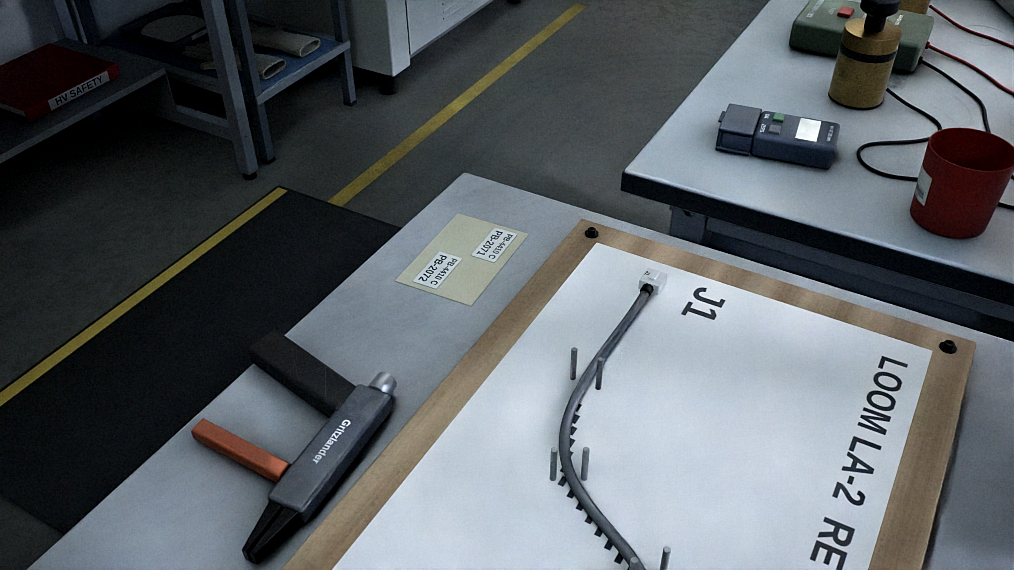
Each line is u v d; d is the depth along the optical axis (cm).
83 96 237.6
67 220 246.4
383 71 288.5
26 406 193.2
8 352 206.8
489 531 60.6
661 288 79.4
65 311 217.6
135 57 273.1
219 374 200.2
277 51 275.2
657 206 249.6
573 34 334.9
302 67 267.3
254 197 254.3
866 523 60.9
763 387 70.6
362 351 76.7
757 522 61.1
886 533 60.4
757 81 113.6
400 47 285.8
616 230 86.6
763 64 117.2
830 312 77.4
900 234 88.8
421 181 260.0
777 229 92.6
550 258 83.4
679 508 62.0
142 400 194.4
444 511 61.9
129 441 185.6
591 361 72.1
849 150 100.9
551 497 62.7
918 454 65.5
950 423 67.7
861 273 94.4
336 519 61.5
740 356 73.3
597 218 91.2
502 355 73.6
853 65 105.0
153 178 262.1
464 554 59.3
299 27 288.8
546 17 346.8
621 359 73.1
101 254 234.7
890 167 98.1
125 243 238.2
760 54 119.4
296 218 245.5
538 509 62.0
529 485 63.5
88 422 189.7
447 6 302.4
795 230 91.6
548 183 258.8
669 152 100.8
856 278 99.9
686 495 62.8
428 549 59.6
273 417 71.0
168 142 277.6
